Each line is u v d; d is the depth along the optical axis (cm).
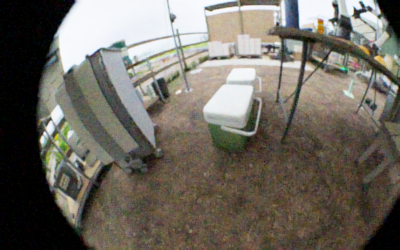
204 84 182.6
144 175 65.9
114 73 41.5
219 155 77.2
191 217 45.3
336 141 66.1
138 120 63.4
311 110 101.4
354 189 31.7
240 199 52.3
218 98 70.5
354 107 93.2
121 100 44.7
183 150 83.2
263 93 137.3
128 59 92.6
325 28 4631.6
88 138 29.8
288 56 260.6
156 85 130.3
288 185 53.1
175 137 95.2
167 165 73.1
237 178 62.6
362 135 59.4
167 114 126.2
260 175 61.9
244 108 59.1
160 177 65.4
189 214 46.6
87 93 23.8
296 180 54.1
